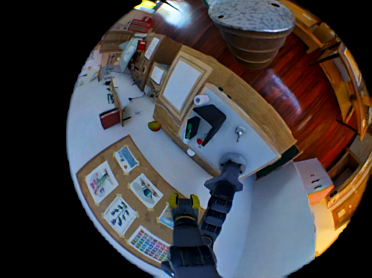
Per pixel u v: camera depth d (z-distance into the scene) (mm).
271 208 595
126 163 355
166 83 516
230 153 493
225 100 392
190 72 439
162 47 521
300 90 837
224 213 241
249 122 401
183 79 470
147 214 262
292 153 815
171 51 672
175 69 451
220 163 498
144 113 706
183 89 501
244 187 978
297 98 908
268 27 188
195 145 565
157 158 575
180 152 765
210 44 919
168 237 225
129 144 441
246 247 342
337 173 707
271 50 426
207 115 302
